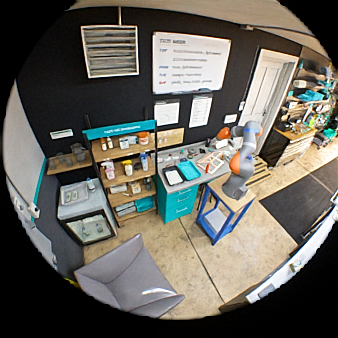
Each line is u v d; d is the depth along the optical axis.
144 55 1.337
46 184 1.332
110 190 1.882
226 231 2.037
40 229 0.992
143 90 1.523
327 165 3.581
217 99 2.006
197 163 1.975
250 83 2.095
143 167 1.761
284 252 1.914
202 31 1.418
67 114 1.329
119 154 1.432
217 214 2.138
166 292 1.217
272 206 2.555
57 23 0.903
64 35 0.984
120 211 2.027
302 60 2.209
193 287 1.587
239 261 1.841
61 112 1.294
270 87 2.571
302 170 3.377
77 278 1.020
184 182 1.749
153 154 2.055
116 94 1.431
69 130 1.413
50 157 1.471
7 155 0.795
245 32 1.603
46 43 0.949
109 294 1.052
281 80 2.486
